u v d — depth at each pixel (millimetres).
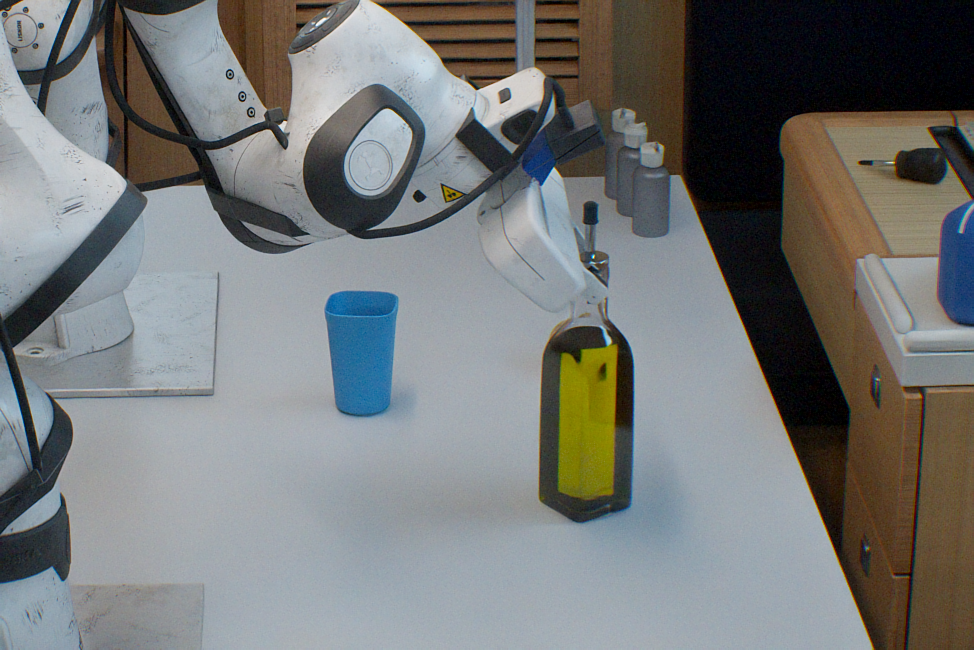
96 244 1980
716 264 2908
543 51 3414
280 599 2239
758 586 2227
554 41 3458
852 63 3463
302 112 2180
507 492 2411
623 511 2367
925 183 2876
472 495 2408
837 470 3207
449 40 3466
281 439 2531
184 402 2617
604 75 3417
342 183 2149
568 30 3406
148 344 2729
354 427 2551
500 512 2374
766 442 2487
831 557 2268
